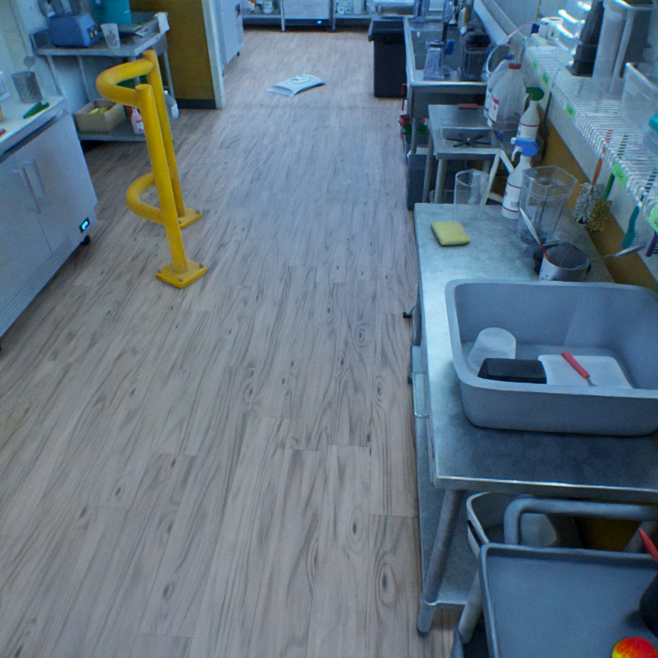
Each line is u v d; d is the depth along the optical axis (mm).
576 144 2022
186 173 4418
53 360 2708
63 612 1773
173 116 5390
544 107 2432
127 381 2589
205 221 3793
